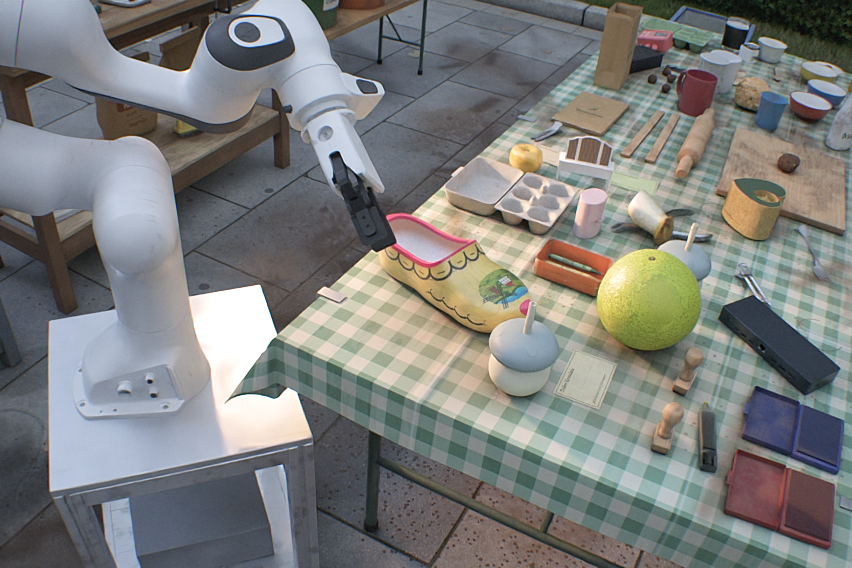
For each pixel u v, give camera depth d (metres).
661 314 0.980
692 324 1.003
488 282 1.056
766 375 1.036
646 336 0.996
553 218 1.274
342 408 1.031
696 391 1.001
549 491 0.915
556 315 1.112
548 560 1.573
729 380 1.023
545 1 4.611
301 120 0.930
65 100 3.229
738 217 1.332
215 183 2.718
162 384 1.102
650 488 0.863
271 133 2.691
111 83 0.879
